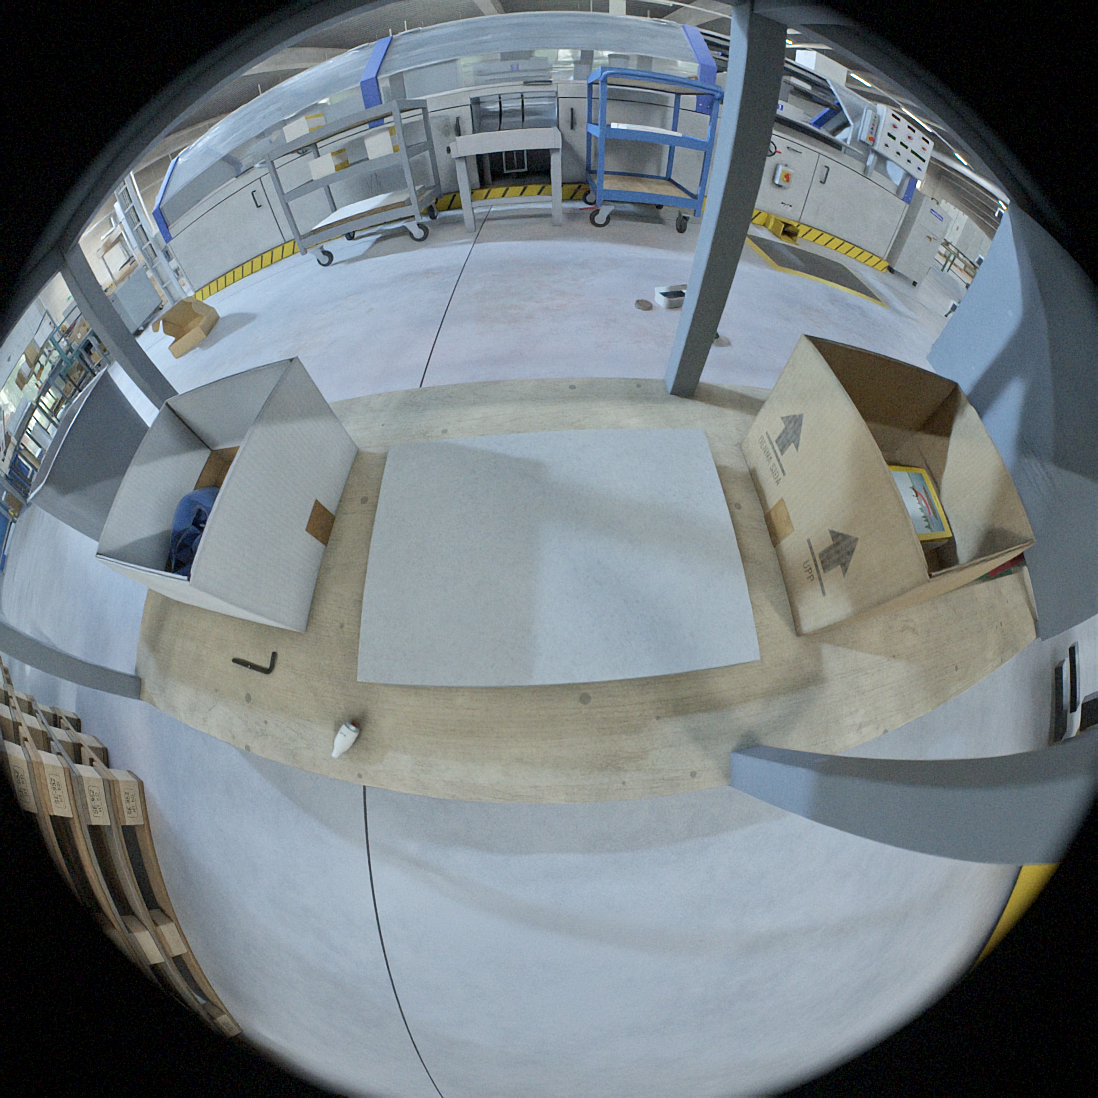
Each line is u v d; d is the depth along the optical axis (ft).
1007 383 0.734
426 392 1.889
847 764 0.599
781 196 4.513
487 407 1.819
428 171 4.475
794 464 1.255
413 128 3.483
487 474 1.405
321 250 4.229
